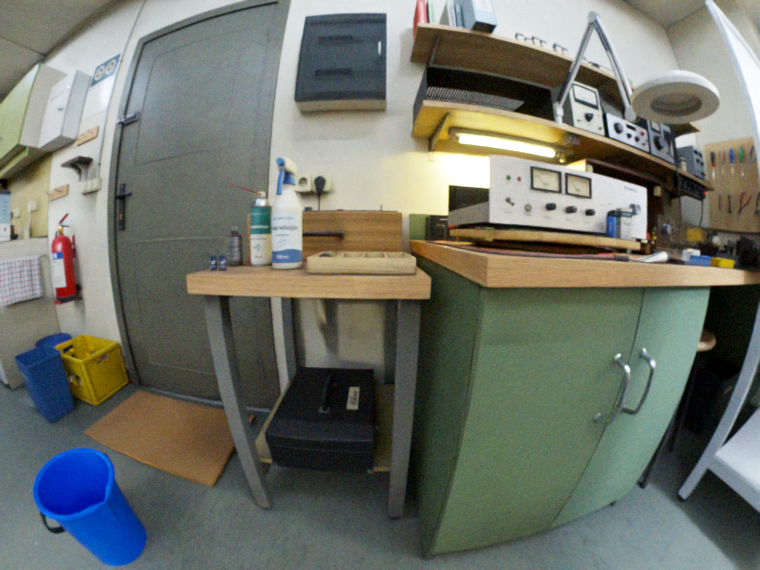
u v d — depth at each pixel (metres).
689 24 0.547
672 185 0.770
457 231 0.565
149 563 0.287
